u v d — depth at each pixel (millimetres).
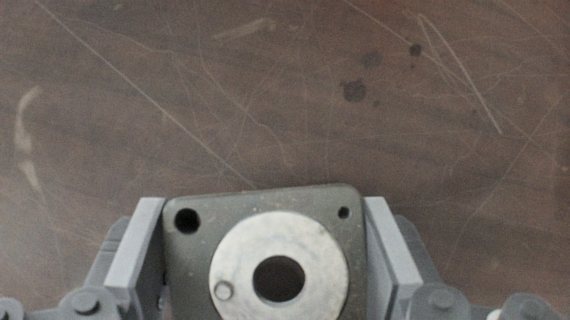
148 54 131
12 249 123
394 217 109
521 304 71
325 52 133
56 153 127
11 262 123
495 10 137
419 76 134
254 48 133
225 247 99
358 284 99
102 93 130
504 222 130
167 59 131
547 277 128
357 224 101
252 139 130
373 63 133
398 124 132
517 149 132
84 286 79
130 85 130
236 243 99
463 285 127
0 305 62
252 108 131
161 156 128
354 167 130
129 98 130
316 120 131
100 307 68
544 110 134
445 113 133
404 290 81
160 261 98
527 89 135
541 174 132
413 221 129
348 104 132
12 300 66
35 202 125
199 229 99
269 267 126
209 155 129
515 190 131
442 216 129
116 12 133
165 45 132
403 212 129
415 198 130
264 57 132
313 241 100
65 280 123
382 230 97
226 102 131
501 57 135
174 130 129
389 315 84
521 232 130
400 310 78
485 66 135
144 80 131
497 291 128
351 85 132
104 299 70
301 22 134
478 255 129
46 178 126
